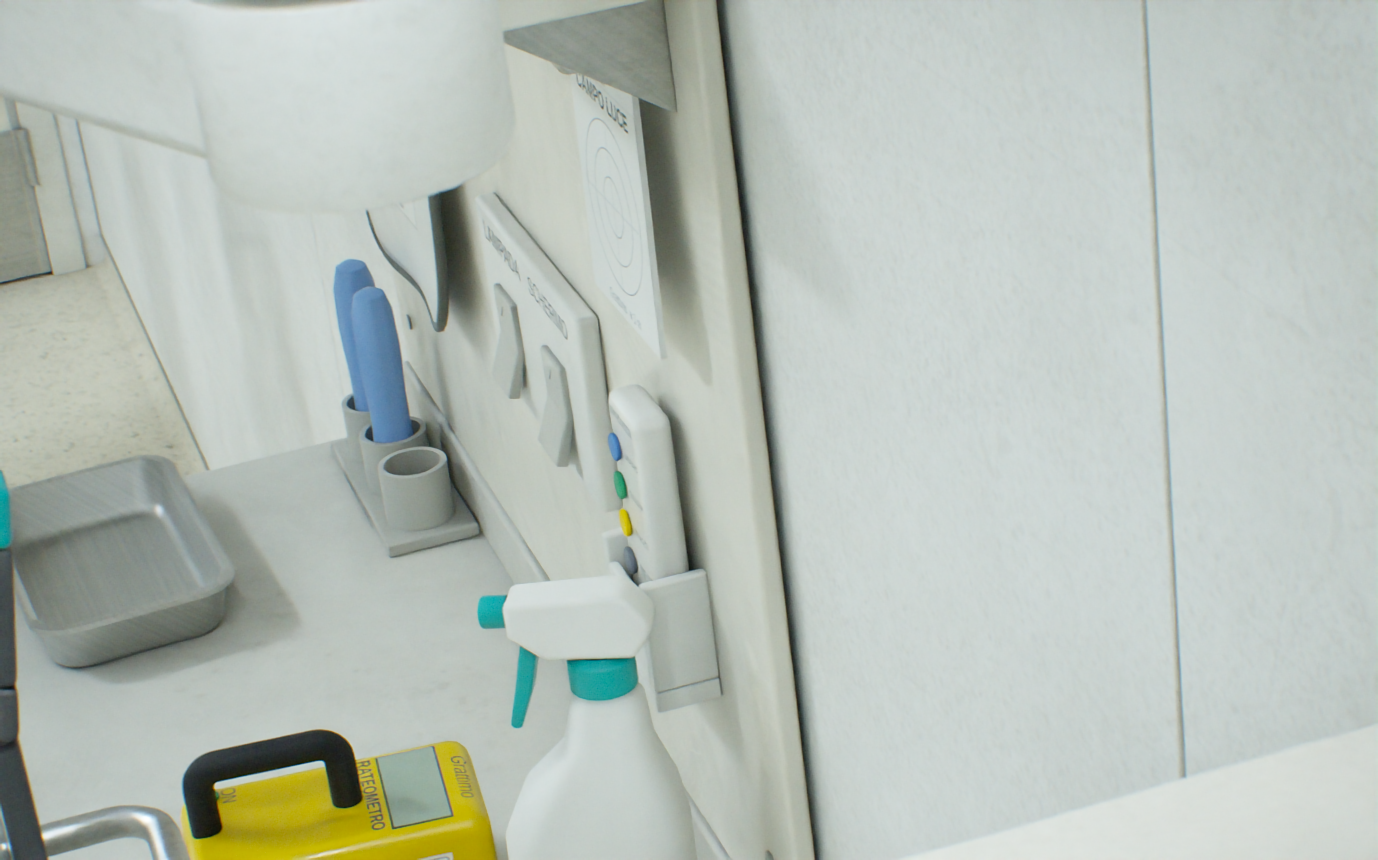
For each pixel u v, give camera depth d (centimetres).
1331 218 85.4
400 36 78.5
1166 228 96.4
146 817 127.0
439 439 227.2
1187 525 100.4
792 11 127.7
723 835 169.7
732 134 140.6
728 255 141.4
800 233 134.1
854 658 142.0
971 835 131.2
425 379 229.3
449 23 79.4
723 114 138.5
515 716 157.7
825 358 135.0
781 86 131.7
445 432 224.1
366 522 223.2
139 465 227.9
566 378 173.6
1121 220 99.6
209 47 79.5
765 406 146.4
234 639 209.6
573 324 168.6
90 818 127.3
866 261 126.2
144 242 451.5
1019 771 123.0
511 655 203.3
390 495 218.3
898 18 115.4
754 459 146.0
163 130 84.7
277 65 78.5
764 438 145.7
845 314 130.7
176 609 208.2
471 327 206.1
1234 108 89.6
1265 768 84.1
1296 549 92.8
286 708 200.4
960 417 119.6
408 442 222.6
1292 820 81.7
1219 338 94.5
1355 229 84.2
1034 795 121.9
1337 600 90.9
